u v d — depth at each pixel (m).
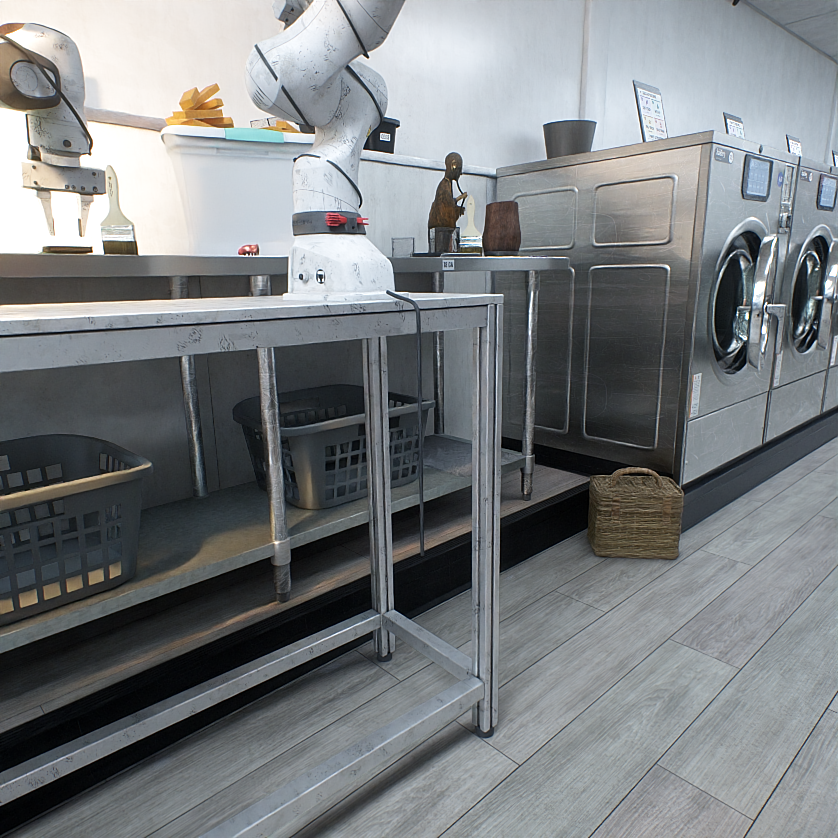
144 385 1.784
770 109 5.257
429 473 2.028
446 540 1.923
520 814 1.137
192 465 1.822
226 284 1.902
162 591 1.353
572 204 2.359
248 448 1.878
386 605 1.553
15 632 1.172
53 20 1.804
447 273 2.532
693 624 1.726
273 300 1.031
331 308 0.895
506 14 3.012
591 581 1.968
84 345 0.701
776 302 2.580
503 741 1.310
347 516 1.682
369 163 2.188
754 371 2.305
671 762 1.251
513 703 1.422
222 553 1.473
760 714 1.382
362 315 0.933
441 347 2.427
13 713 1.205
